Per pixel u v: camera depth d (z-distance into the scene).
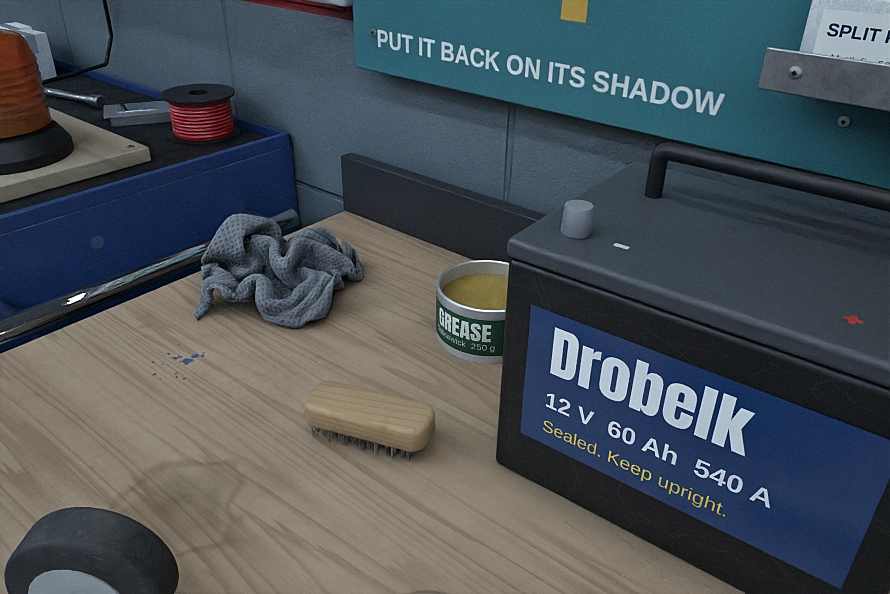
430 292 0.725
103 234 0.778
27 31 1.156
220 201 0.882
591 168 0.675
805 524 0.381
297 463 0.513
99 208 0.765
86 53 1.199
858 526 0.363
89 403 0.566
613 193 0.490
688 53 0.549
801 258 0.411
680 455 0.413
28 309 0.689
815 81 0.431
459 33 0.675
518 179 0.734
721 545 0.421
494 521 0.471
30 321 0.685
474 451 0.527
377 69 0.758
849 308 0.364
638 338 0.399
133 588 0.332
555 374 0.446
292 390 0.585
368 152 0.859
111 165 0.822
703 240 0.429
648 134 0.627
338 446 0.529
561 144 0.686
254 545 0.450
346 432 0.513
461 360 0.625
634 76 0.583
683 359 0.387
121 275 0.751
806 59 0.430
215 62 0.983
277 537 0.456
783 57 0.437
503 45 0.650
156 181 0.806
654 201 0.479
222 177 0.872
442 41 0.691
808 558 0.388
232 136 0.935
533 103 0.653
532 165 0.717
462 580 0.431
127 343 0.637
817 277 0.392
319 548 0.449
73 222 0.748
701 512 0.420
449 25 0.679
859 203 0.409
